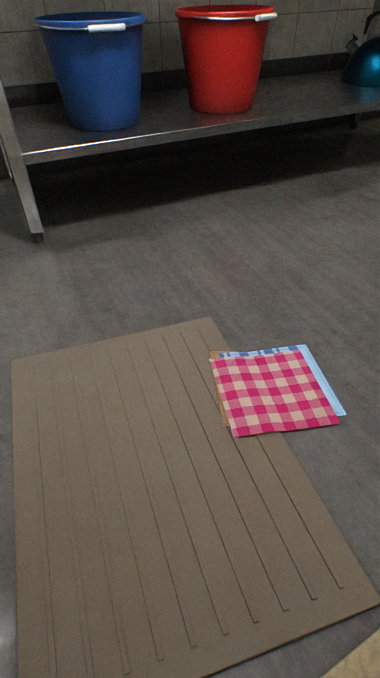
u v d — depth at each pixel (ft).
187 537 1.915
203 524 1.958
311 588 1.739
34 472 2.179
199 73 4.110
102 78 3.614
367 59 5.041
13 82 4.749
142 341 2.929
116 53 3.523
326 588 1.747
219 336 2.953
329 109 4.449
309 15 5.608
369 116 6.998
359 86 5.179
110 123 3.906
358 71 5.127
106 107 3.795
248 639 1.620
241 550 1.868
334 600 1.714
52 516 2.001
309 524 1.939
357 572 1.791
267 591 1.743
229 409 2.440
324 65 6.126
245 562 1.830
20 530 1.953
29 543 1.908
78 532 1.941
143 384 2.612
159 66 5.253
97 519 1.976
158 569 1.815
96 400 2.535
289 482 2.109
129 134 3.868
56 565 1.835
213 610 1.695
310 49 5.897
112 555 1.862
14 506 2.043
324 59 6.069
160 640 1.616
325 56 6.048
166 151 5.960
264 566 1.807
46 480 2.143
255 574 1.793
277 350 2.848
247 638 1.622
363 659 1.566
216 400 2.504
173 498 2.057
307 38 5.785
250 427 2.338
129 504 2.038
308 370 2.696
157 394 2.562
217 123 4.083
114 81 3.665
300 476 2.132
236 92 4.186
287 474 2.142
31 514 2.010
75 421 2.420
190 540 1.905
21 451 2.276
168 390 2.584
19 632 1.651
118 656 1.588
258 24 3.831
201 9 4.318
